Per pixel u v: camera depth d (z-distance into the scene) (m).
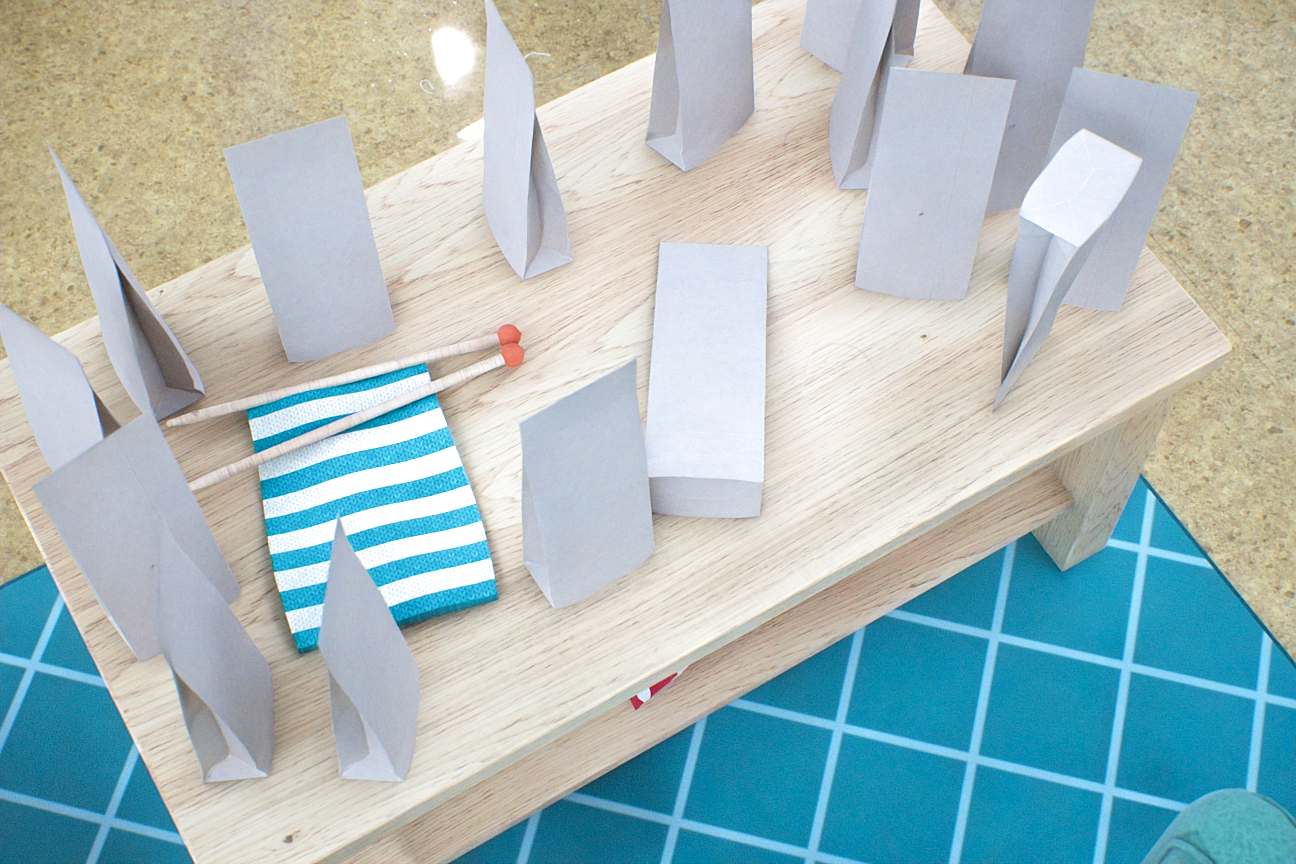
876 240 1.723
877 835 1.976
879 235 1.717
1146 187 1.631
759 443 1.648
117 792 2.005
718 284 1.774
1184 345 1.748
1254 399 2.220
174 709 1.591
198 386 1.718
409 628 1.623
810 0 1.865
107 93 2.446
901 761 2.013
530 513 1.547
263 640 1.619
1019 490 2.005
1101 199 1.483
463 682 1.600
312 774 1.563
